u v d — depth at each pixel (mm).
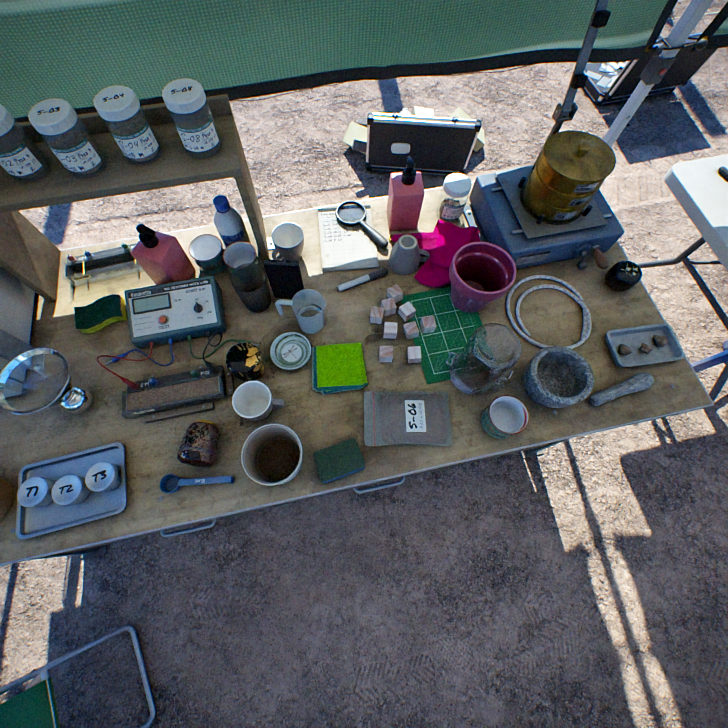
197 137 711
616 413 870
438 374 901
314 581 1448
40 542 769
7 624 1396
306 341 913
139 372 906
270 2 715
